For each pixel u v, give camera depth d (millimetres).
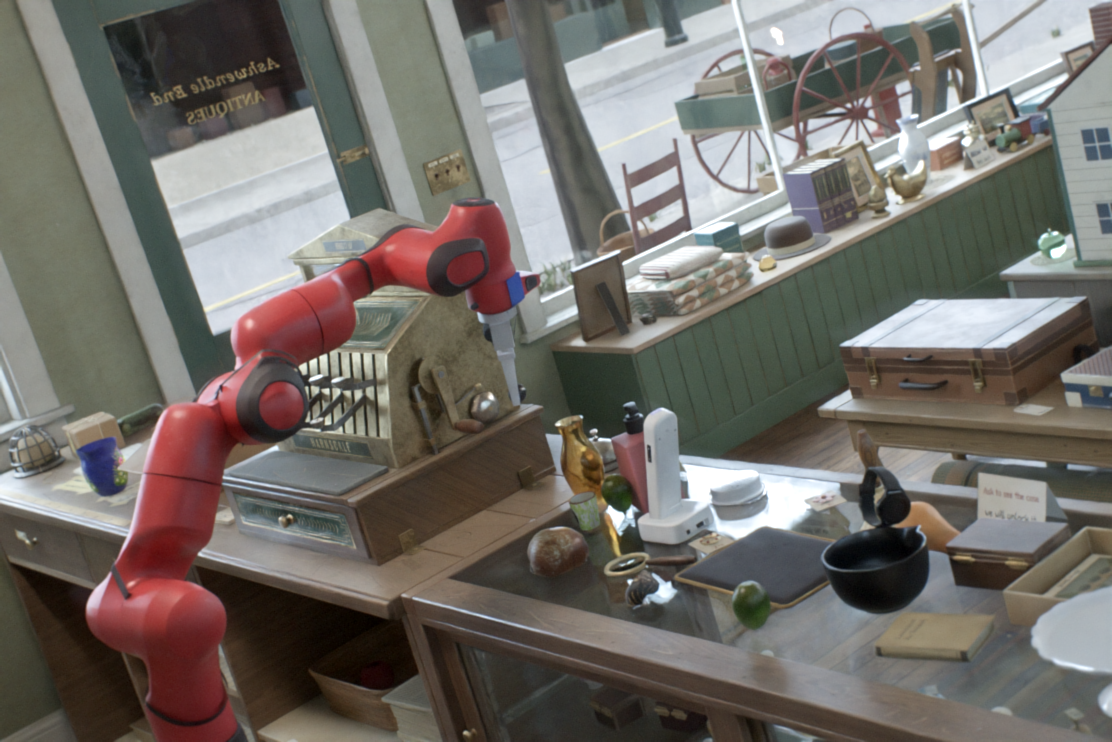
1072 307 4425
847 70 9420
